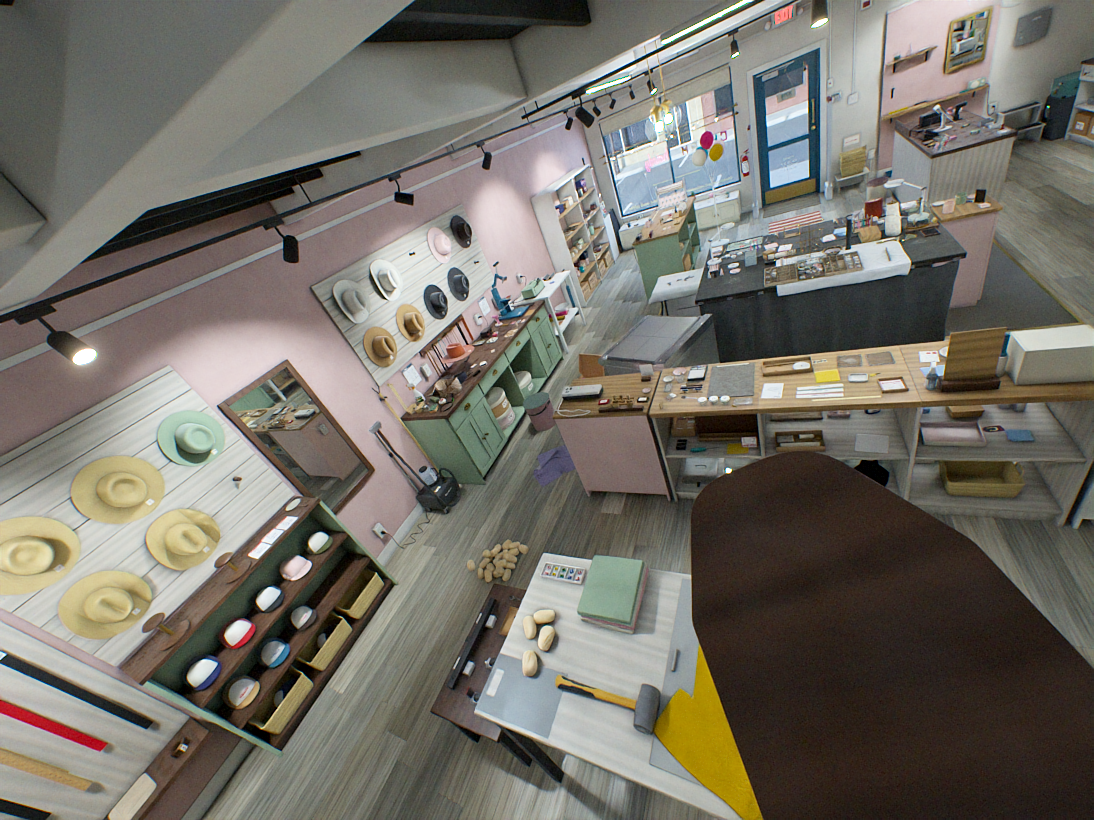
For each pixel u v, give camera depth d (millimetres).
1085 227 4114
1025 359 1877
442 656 2906
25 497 2073
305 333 3328
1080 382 1850
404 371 4157
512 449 4604
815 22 1947
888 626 181
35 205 683
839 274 3313
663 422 2974
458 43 1630
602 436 3091
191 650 2608
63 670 2155
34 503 2096
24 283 999
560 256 6828
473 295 5116
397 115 1349
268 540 2830
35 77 504
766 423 2870
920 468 2623
